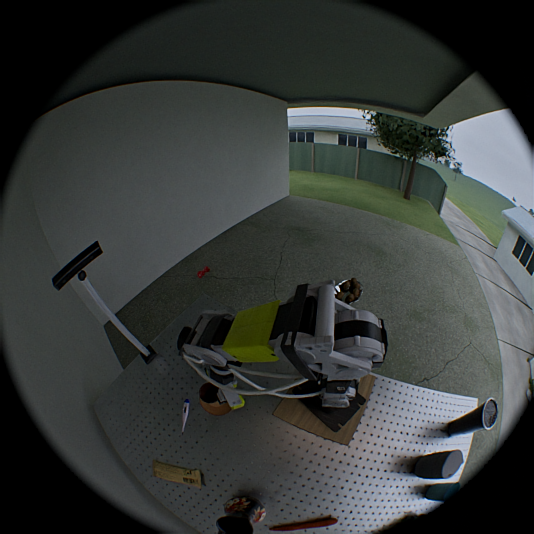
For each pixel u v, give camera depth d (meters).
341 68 1.064
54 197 0.565
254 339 0.192
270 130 2.861
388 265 2.097
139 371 0.442
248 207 3.244
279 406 0.392
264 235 2.753
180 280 2.014
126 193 1.319
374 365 0.171
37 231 0.421
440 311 1.422
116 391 0.355
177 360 0.500
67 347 0.409
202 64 0.880
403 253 2.311
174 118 1.341
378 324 0.190
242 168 2.716
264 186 3.425
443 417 0.242
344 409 0.359
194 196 2.157
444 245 2.546
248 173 2.889
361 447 0.269
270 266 2.156
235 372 0.256
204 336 0.245
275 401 0.412
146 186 1.502
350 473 0.211
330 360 0.157
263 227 2.972
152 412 0.339
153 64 0.520
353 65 0.911
